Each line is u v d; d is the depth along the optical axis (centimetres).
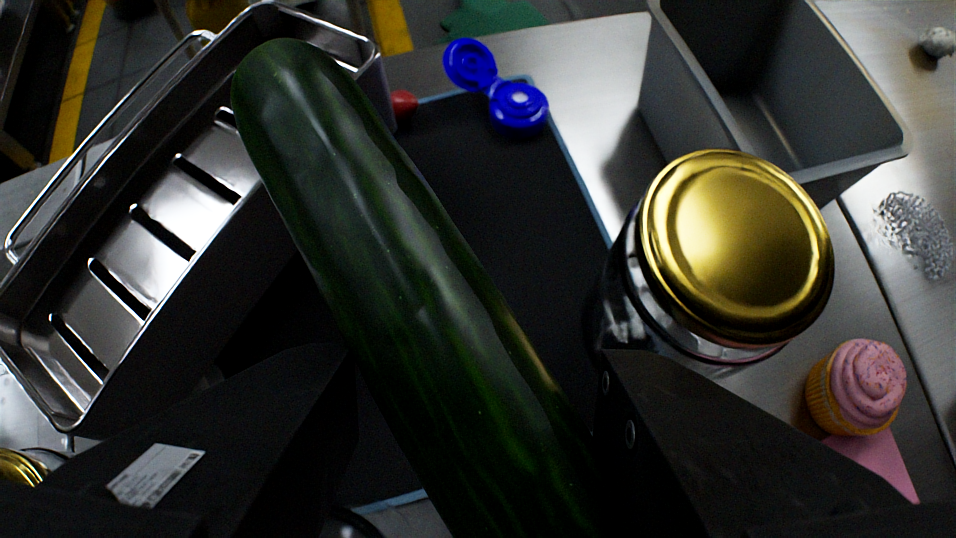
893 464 28.2
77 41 158.7
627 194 36.1
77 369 22.3
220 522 5.6
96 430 19.8
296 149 11.8
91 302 23.7
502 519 9.4
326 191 11.5
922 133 39.0
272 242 26.3
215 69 28.1
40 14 167.7
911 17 45.7
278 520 6.9
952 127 39.5
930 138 38.8
